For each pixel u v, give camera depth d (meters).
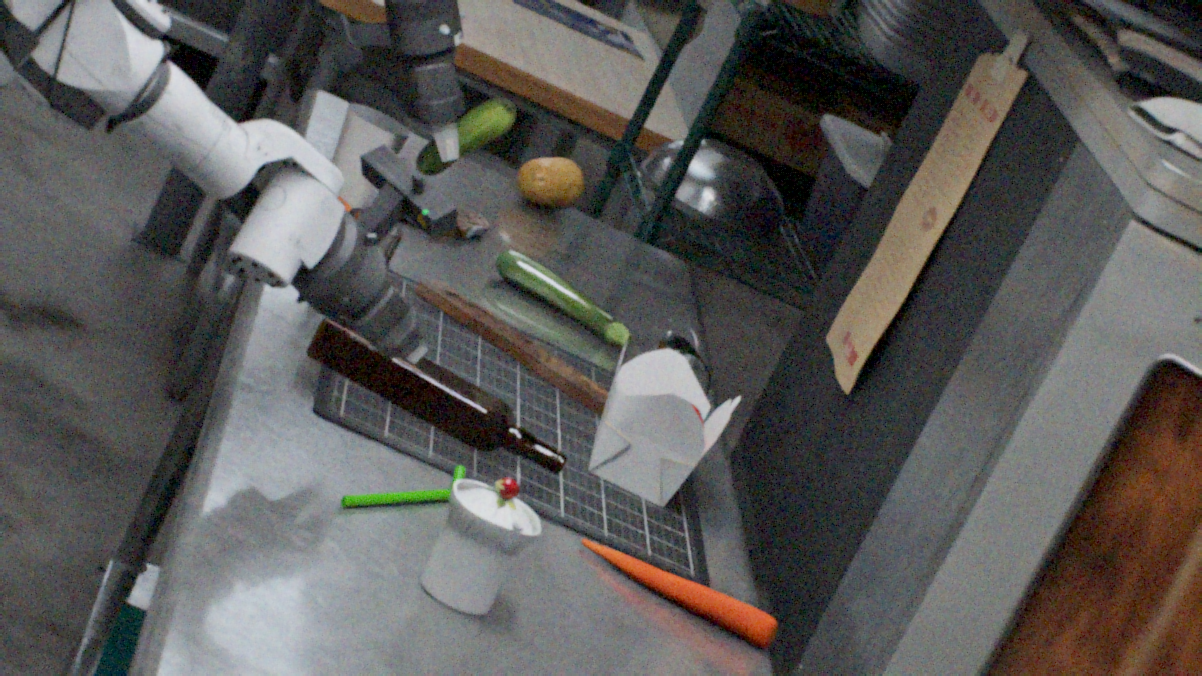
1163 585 2.805
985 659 2.873
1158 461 2.801
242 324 3.212
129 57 2.664
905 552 3.020
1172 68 3.077
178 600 2.485
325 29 3.668
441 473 3.064
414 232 3.837
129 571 4.111
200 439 2.883
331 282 2.873
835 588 3.213
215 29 7.413
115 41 2.663
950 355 3.176
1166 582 2.803
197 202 6.331
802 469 3.583
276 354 3.159
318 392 3.102
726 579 3.181
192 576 2.542
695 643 2.963
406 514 2.912
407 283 3.606
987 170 3.360
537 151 7.552
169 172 6.330
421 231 3.857
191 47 7.995
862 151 4.750
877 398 3.390
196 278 6.292
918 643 2.906
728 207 4.666
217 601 2.519
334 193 2.843
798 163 9.510
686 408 3.234
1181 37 3.258
